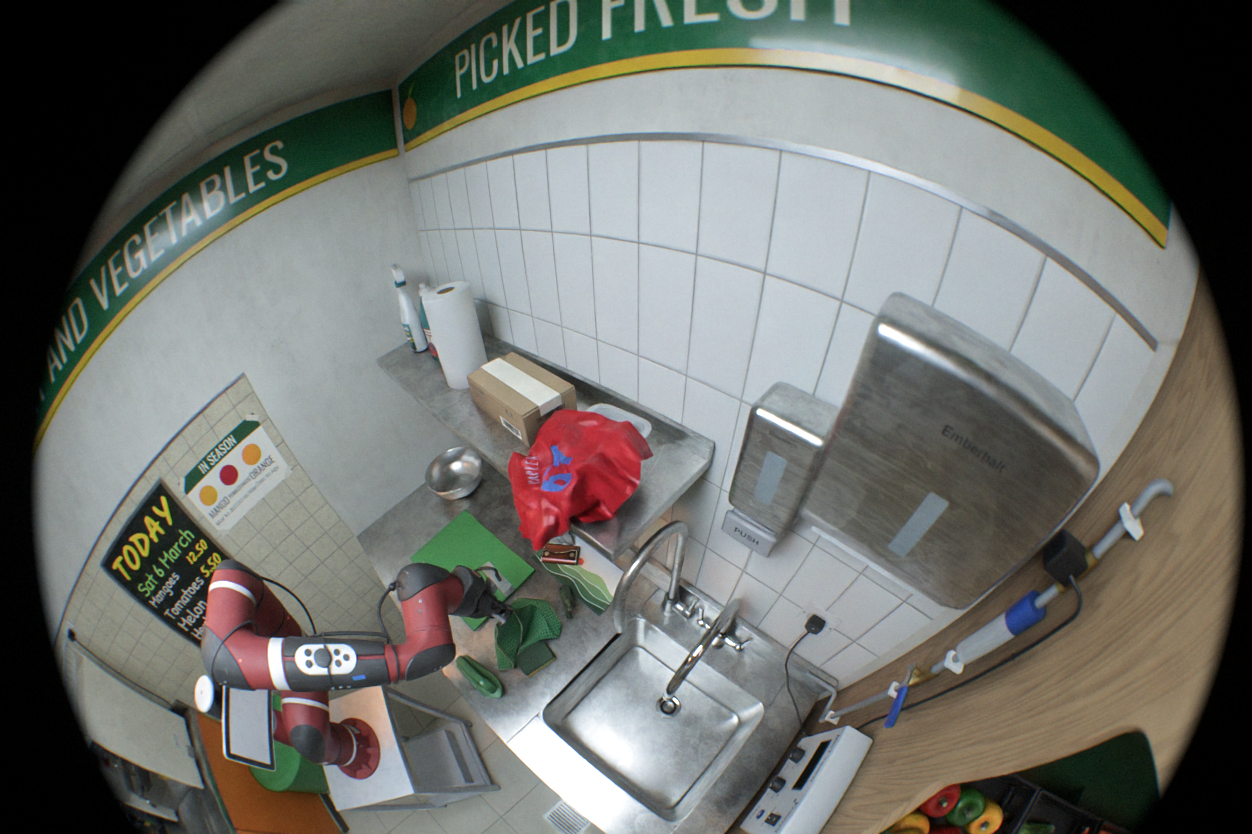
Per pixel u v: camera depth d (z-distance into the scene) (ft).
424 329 2.768
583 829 4.057
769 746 2.617
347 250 2.360
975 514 0.866
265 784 2.111
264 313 1.983
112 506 0.916
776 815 1.467
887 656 2.122
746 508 1.788
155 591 1.504
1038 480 0.651
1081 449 0.515
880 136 0.673
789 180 0.988
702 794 2.426
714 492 2.374
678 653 3.424
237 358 1.933
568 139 1.350
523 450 2.221
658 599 3.574
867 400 0.961
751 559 2.525
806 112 0.761
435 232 2.607
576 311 2.178
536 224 1.891
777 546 2.267
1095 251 0.341
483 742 4.890
